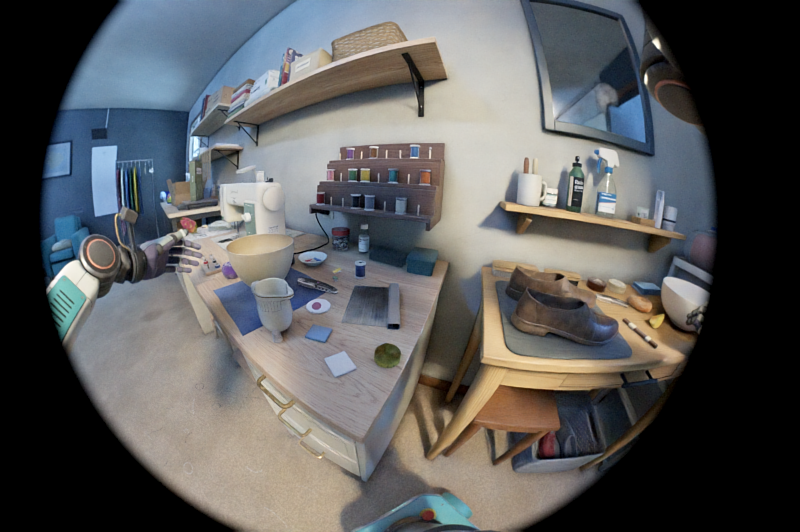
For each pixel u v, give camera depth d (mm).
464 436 356
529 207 430
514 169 530
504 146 531
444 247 683
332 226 908
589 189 409
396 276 566
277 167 1043
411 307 415
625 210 338
